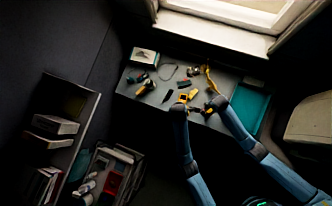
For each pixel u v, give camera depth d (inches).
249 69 44.12
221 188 66.06
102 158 50.46
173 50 50.01
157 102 48.94
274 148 47.12
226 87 46.42
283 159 46.46
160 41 49.40
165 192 78.29
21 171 29.93
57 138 29.20
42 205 31.43
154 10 38.53
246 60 41.38
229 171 60.64
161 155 80.51
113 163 50.50
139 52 47.32
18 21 22.62
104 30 39.54
